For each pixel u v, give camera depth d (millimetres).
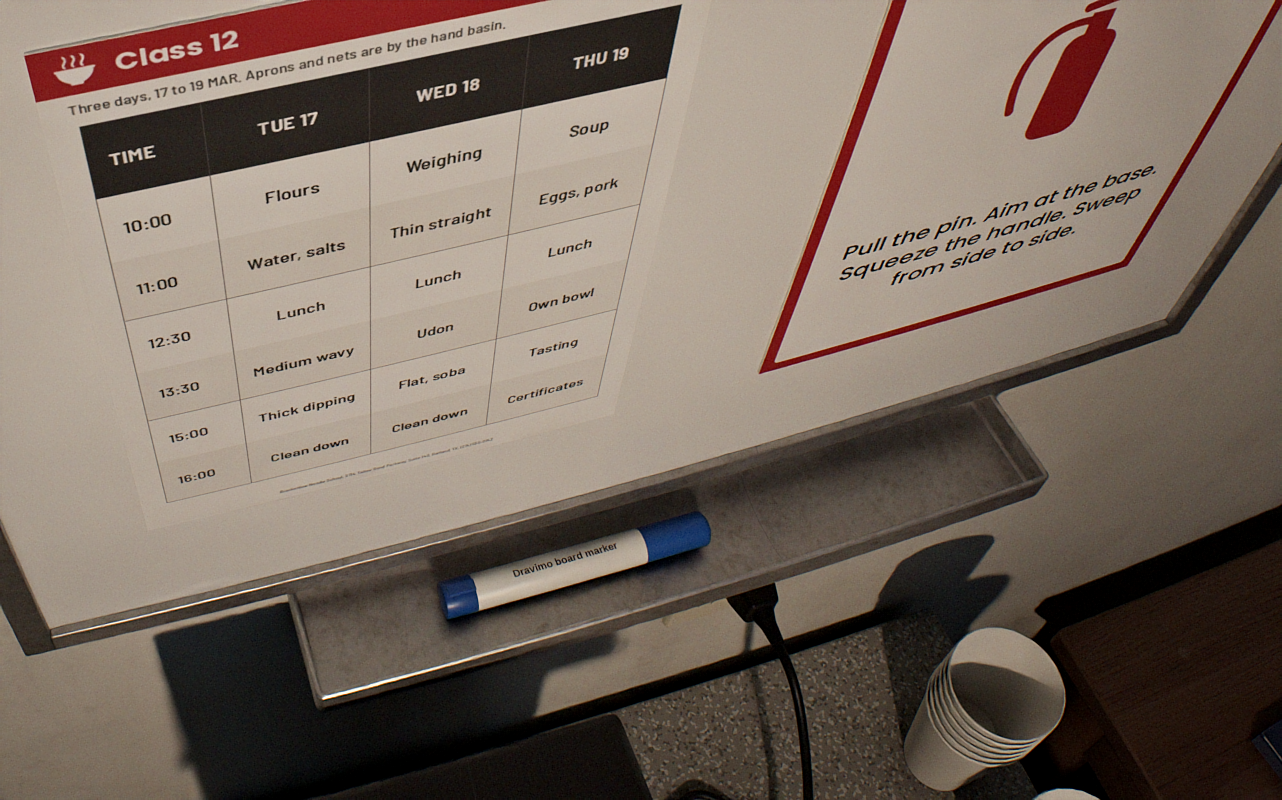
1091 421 785
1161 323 678
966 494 649
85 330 449
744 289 538
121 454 507
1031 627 1090
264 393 499
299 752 817
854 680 871
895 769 823
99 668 661
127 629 601
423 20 387
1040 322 637
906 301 579
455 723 850
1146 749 908
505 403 548
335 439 534
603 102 432
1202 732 911
